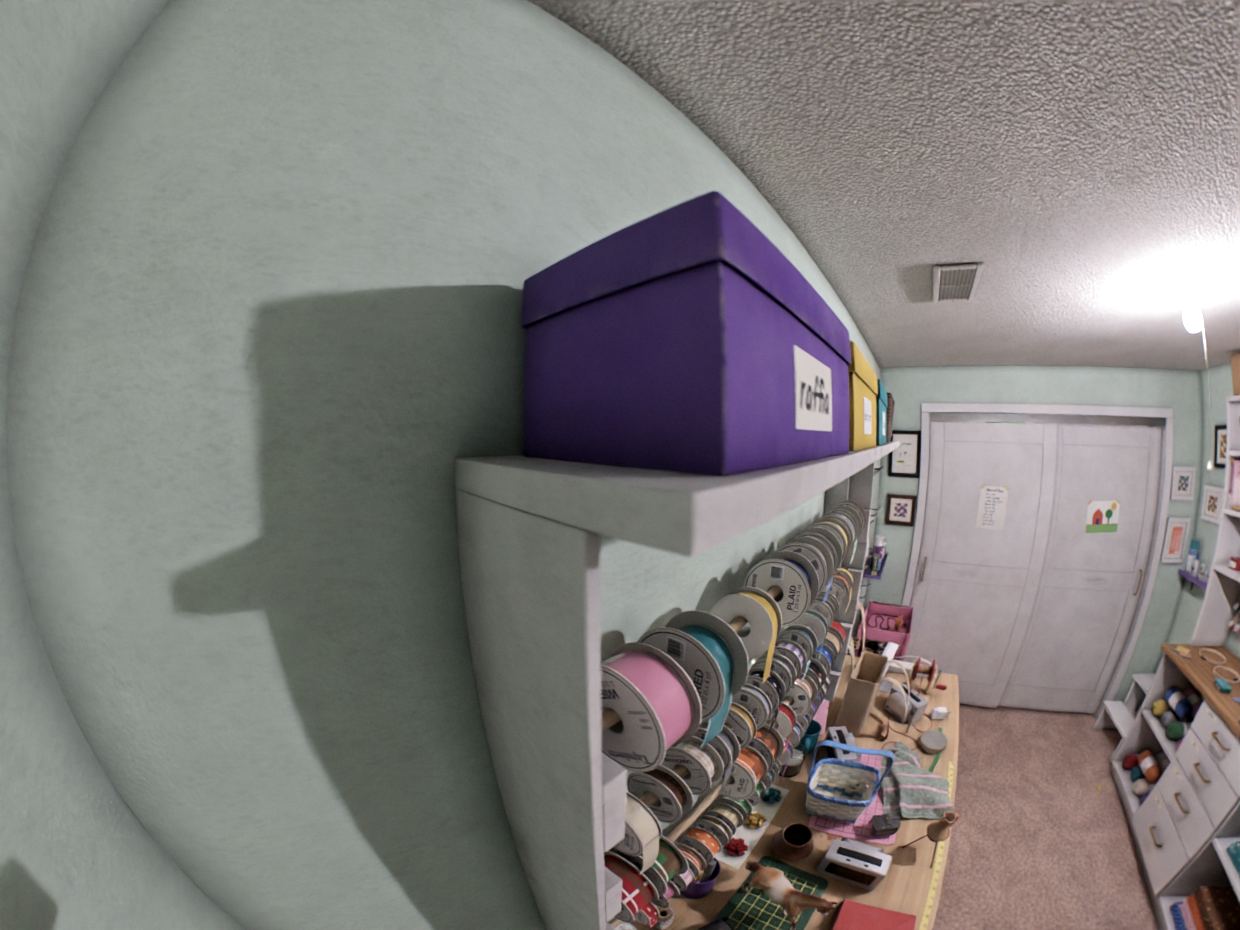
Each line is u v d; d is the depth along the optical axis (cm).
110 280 6.0
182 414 10.2
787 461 18.8
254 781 9.6
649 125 34.7
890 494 205.4
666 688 21.6
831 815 53.0
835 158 43.8
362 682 16.6
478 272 22.3
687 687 22.4
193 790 6.3
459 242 21.1
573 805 14.9
